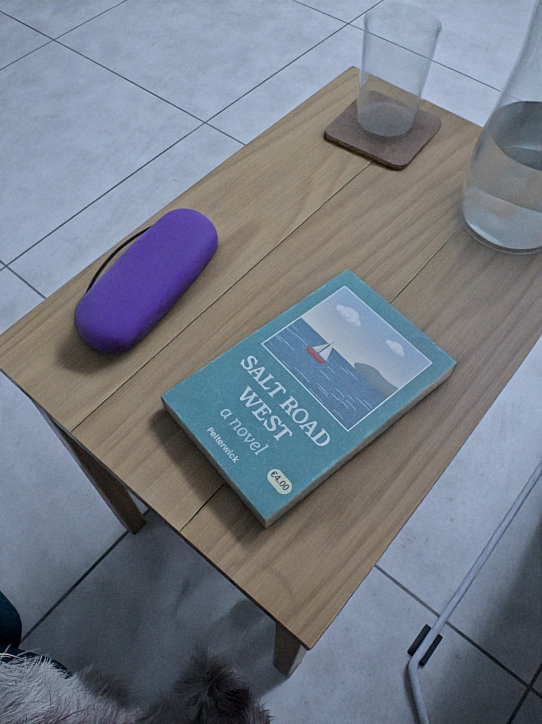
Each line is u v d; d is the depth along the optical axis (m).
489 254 0.563
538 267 0.555
